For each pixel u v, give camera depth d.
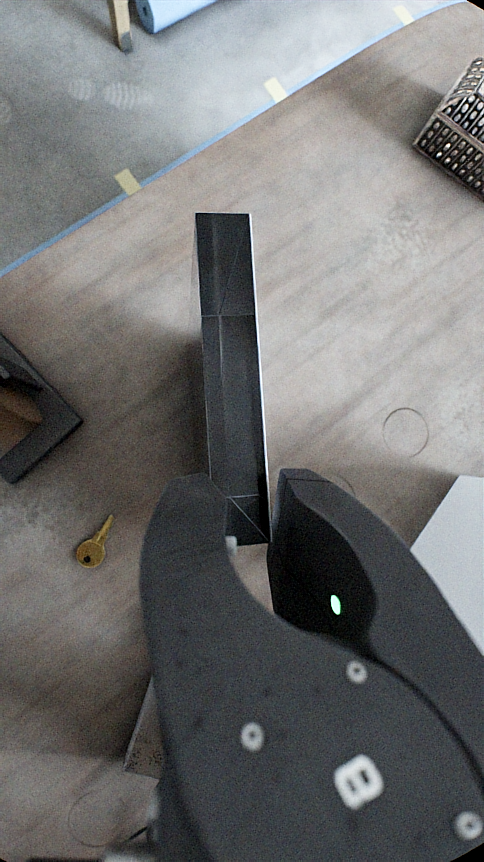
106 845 0.329
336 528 0.105
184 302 0.360
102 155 1.113
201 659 0.070
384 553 0.096
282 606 0.149
